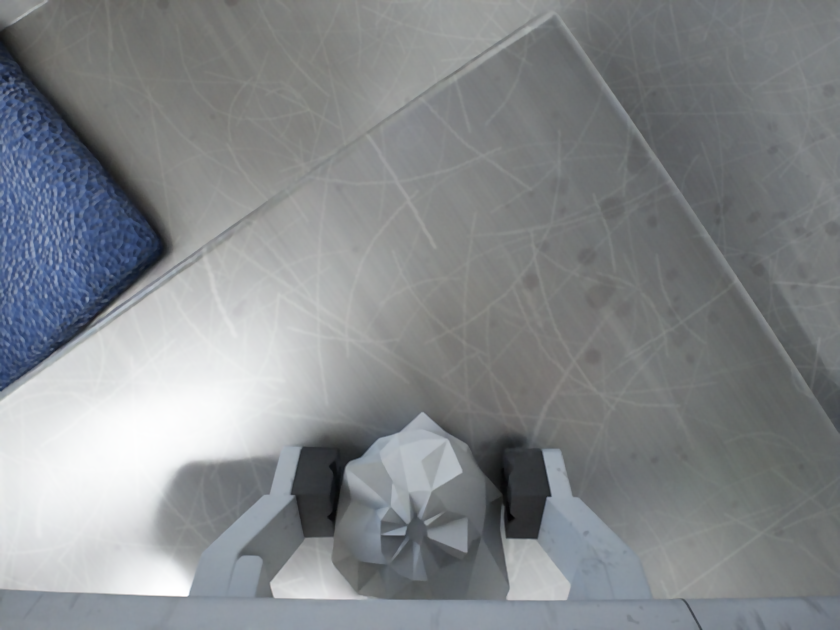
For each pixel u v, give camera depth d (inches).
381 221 6.35
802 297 10.43
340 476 6.08
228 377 6.35
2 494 6.33
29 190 9.44
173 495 6.37
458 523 5.38
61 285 9.60
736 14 10.30
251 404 6.36
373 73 10.21
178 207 10.20
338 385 6.37
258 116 10.19
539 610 4.13
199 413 6.35
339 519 5.54
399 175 6.34
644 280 6.41
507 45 6.34
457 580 5.45
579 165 6.37
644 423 6.44
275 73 10.18
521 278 6.39
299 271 6.34
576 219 6.38
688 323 6.43
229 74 10.17
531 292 6.39
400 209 6.35
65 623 3.97
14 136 9.26
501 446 6.42
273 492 5.36
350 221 6.34
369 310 6.36
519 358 6.40
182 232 10.21
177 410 6.35
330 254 6.34
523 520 5.58
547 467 5.64
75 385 6.32
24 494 6.34
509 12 10.23
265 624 4.01
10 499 6.33
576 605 4.17
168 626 3.97
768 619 4.04
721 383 6.45
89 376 6.32
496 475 6.43
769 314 10.42
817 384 10.47
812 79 10.35
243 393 6.36
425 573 5.21
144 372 6.33
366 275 6.36
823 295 10.44
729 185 10.36
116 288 10.04
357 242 6.35
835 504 6.50
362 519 5.50
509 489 5.57
